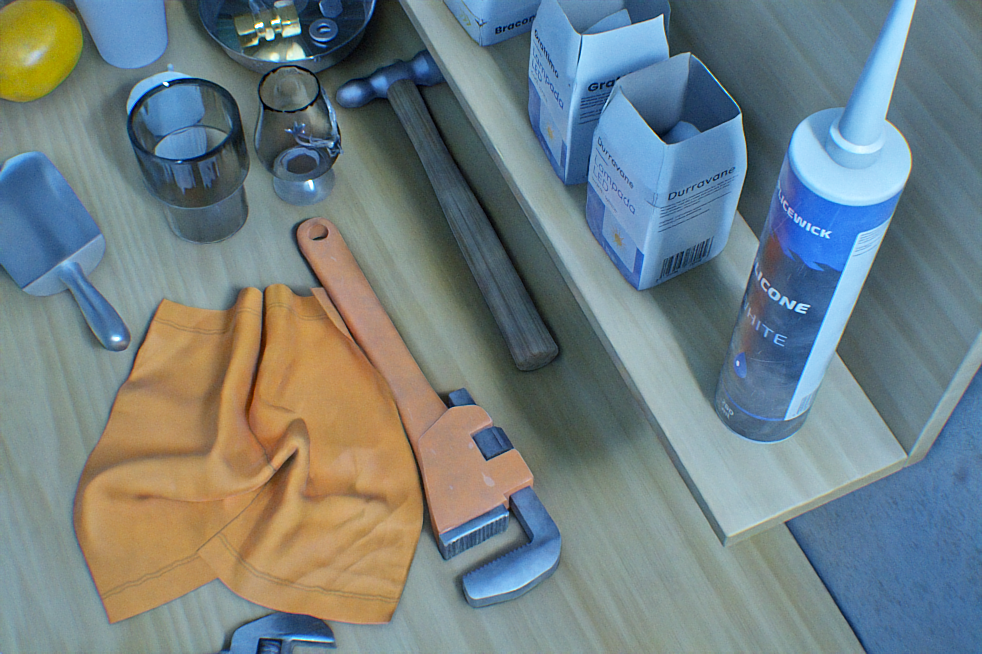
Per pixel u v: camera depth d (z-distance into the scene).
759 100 0.751
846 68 0.659
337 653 0.919
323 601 0.935
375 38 1.213
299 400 1.017
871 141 0.556
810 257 0.598
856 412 0.752
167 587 0.939
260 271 1.081
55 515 0.969
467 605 0.937
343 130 1.157
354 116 1.166
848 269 0.603
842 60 0.660
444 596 0.940
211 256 1.088
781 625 0.932
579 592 0.943
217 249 1.092
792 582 0.948
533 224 0.830
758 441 0.738
